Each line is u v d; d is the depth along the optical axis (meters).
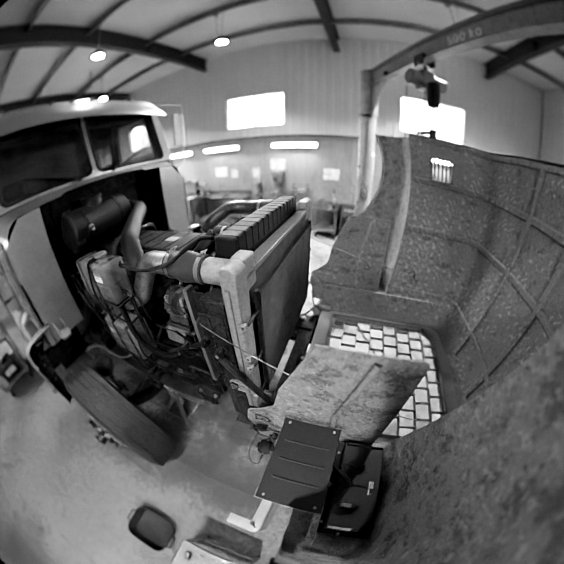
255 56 4.312
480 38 0.616
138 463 1.406
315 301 3.555
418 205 1.561
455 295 1.623
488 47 1.785
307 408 0.795
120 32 1.915
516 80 2.313
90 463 1.242
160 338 1.329
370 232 1.686
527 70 1.688
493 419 0.309
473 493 0.237
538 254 0.749
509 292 0.985
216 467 1.515
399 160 1.721
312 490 0.591
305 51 3.962
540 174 0.669
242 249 0.877
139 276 0.929
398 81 3.793
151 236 1.535
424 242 1.632
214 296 0.851
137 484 1.229
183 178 2.237
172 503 1.164
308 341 1.809
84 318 1.486
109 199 1.407
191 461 1.532
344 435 0.851
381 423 0.726
